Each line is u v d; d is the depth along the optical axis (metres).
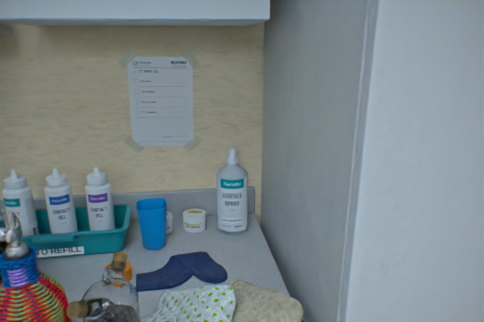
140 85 0.907
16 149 0.918
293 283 0.734
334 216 0.513
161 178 0.986
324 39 0.521
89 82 0.892
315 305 0.609
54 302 0.458
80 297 0.692
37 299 0.447
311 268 0.621
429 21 0.392
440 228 0.472
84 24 0.783
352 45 0.437
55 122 0.910
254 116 0.966
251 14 0.646
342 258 0.493
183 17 0.634
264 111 0.927
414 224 0.466
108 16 0.619
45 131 0.914
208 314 0.522
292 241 0.728
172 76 0.910
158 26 0.874
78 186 0.965
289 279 0.762
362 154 0.429
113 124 0.929
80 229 0.922
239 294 0.597
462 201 0.464
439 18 0.392
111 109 0.917
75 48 0.866
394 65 0.401
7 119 0.895
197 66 0.911
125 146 0.949
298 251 0.690
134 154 0.958
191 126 0.952
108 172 0.964
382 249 0.471
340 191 0.489
